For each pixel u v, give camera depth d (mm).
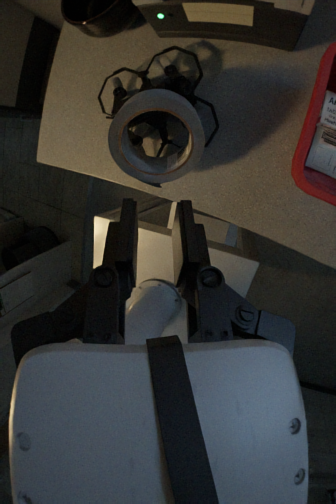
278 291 1258
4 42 445
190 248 85
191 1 120
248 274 418
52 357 53
